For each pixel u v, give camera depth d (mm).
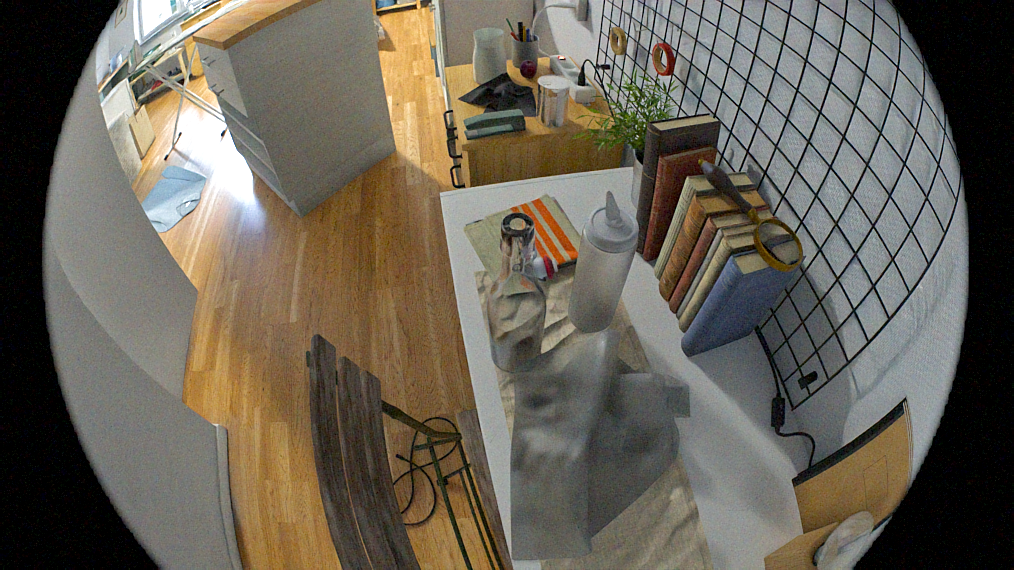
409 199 1791
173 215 1806
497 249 718
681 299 607
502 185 828
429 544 947
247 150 1898
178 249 1646
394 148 2004
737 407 530
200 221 1766
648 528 431
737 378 560
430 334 1385
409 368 1306
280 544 882
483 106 1051
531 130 977
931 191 213
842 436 391
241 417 1152
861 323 358
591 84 1054
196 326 1372
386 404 620
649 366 583
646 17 775
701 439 506
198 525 693
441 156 1975
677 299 614
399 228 1685
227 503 915
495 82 1116
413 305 1456
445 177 1876
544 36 1529
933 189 208
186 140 2351
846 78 322
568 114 1025
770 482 443
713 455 488
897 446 237
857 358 380
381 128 1865
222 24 1224
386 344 1359
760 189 576
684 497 453
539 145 995
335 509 347
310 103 1473
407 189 1832
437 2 1574
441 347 1355
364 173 1916
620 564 401
